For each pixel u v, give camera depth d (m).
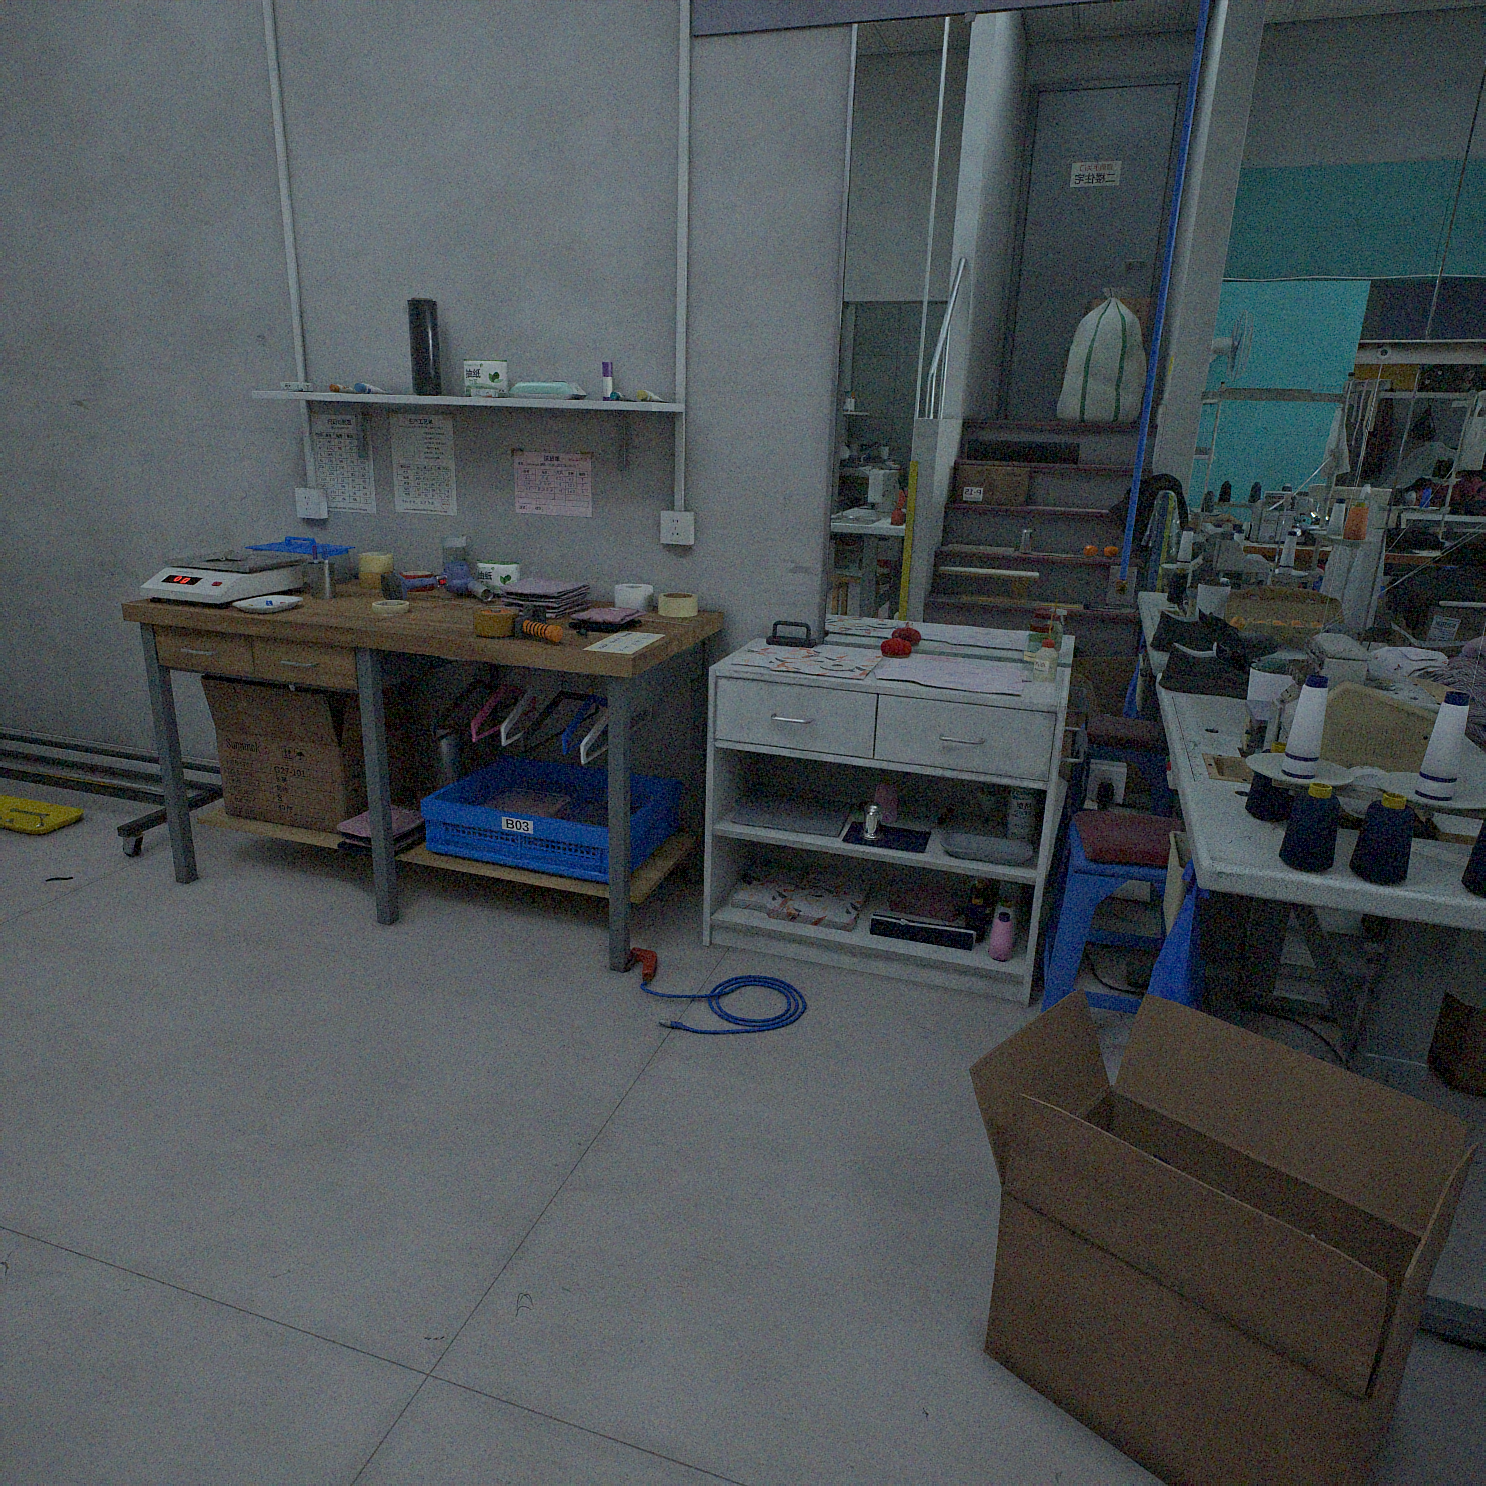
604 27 2.569
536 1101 2.089
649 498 2.867
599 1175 1.893
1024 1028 1.570
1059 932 2.230
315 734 2.854
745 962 2.640
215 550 3.391
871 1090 2.154
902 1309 1.629
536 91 2.664
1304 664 1.650
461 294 2.879
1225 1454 1.302
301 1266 1.677
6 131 3.204
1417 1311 1.339
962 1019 2.418
